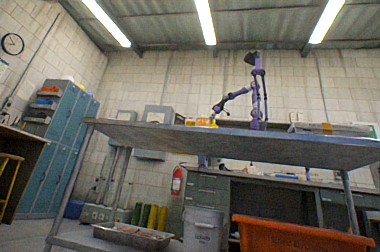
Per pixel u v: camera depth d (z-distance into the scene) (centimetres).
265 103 140.9
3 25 277.7
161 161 359.0
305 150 124.3
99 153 389.2
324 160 138.2
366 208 225.8
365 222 262.1
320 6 300.3
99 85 469.4
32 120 293.3
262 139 117.5
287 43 390.3
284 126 334.0
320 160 139.7
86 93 365.0
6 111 277.1
